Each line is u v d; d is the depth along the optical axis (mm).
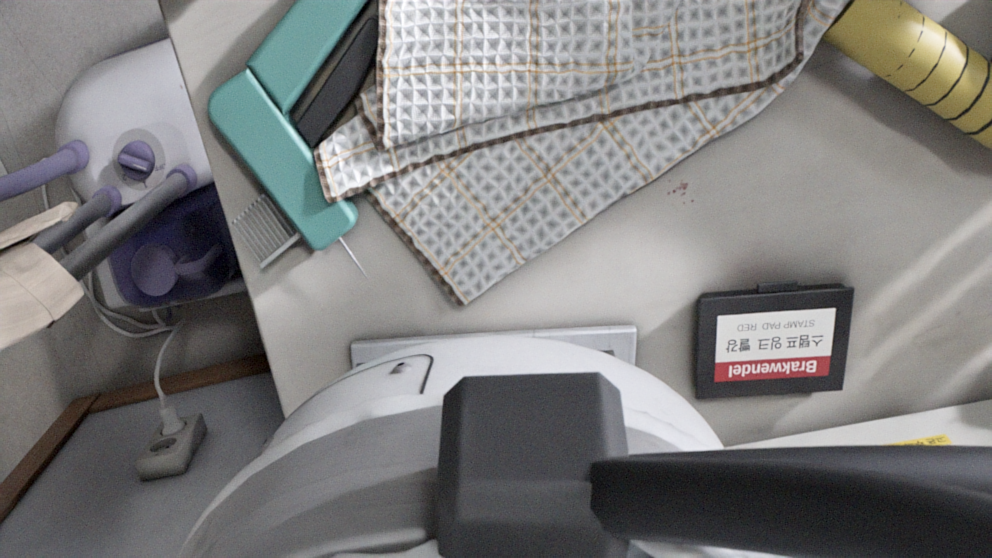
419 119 454
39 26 1208
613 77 403
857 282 427
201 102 509
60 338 1495
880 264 417
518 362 105
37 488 1286
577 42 400
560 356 106
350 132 476
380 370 116
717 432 505
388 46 441
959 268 400
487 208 481
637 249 467
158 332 1414
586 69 405
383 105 457
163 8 485
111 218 1194
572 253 482
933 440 418
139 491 1136
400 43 440
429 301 529
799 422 482
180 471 1128
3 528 1209
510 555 51
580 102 430
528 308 509
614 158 437
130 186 1082
